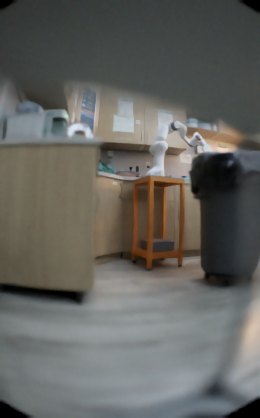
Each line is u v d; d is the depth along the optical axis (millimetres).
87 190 1119
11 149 1059
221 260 1325
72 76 147
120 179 2347
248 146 259
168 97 182
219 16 70
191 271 1836
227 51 102
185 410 223
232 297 1122
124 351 654
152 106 204
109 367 546
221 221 1336
